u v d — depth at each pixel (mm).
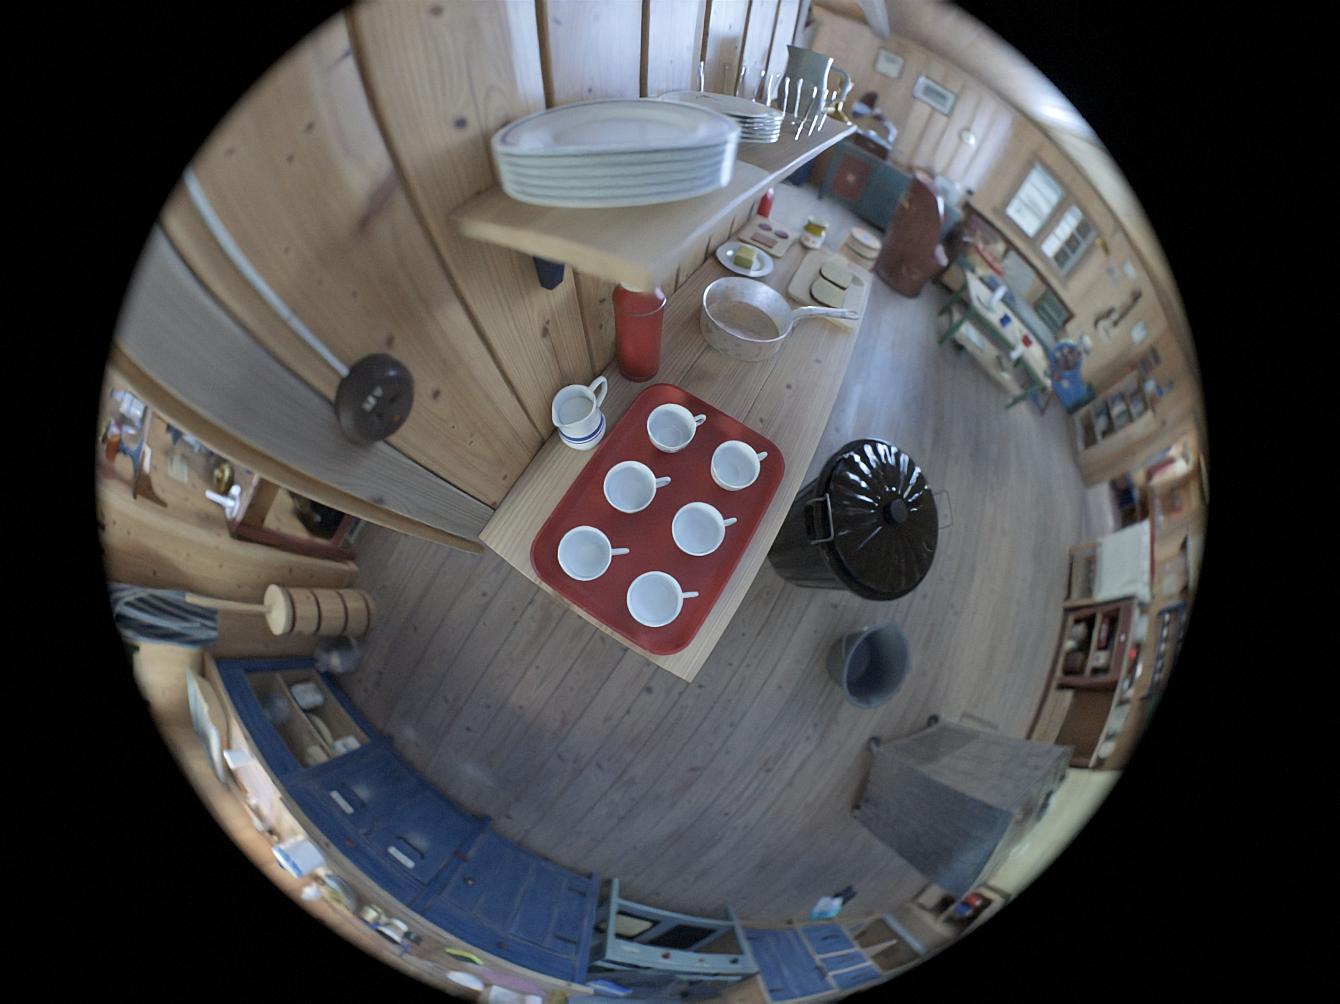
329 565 1036
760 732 1099
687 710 1134
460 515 486
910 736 955
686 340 717
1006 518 1419
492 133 172
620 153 152
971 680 1106
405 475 334
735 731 1103
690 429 607
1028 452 1599
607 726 1102
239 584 544
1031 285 1558
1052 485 1522
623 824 934
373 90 60
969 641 1186
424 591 1232
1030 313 1588
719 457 605
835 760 1032
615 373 682
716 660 1203
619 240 179
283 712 576
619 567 561
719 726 1111
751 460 587
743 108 235
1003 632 1182
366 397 213
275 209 67
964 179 1363
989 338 1972
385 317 214
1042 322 1584
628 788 1005
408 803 664
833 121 420
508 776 986
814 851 830
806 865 792
